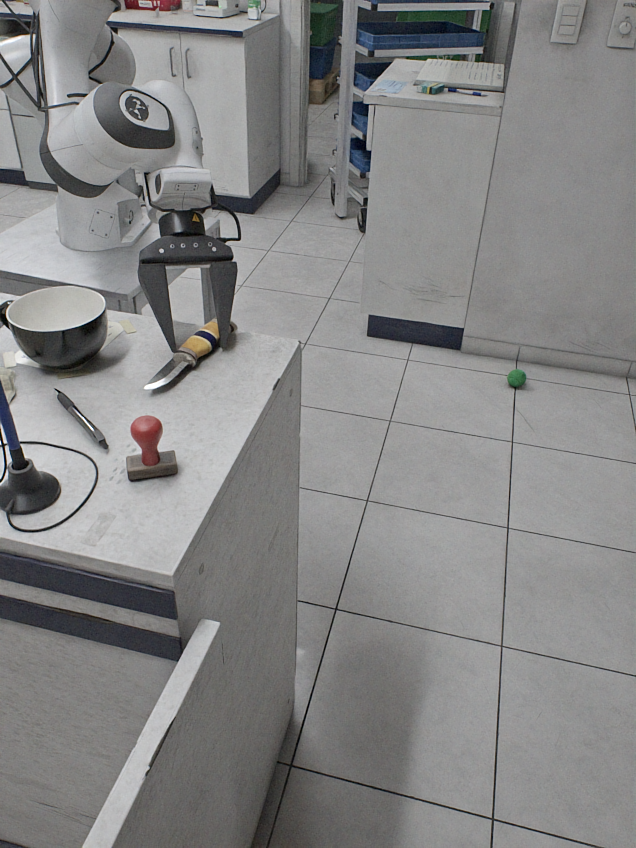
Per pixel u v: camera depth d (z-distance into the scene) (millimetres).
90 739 889
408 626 1723
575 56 2106
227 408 859
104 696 815
